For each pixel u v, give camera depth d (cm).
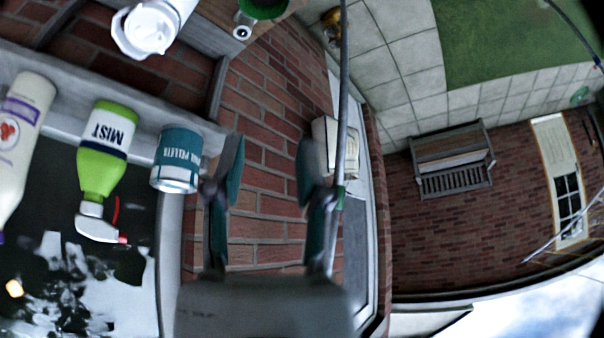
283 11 32.7
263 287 7.1
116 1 25.9
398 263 277.1
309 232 11.2
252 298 6.5
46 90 12.7
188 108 47.2
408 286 255.4
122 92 21.2
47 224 75.0
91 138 18.9
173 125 29.8
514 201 176.7
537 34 55.4
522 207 165.2
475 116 198.0
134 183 146.2
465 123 217.7
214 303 6.1
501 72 117.2
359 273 165.6
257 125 66.6
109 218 122.2
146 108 25.0
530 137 165.7
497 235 185.8
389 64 148.2
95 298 92.0
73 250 89.6
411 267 262.0
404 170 308.0
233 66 62.3
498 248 179.6
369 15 105.9
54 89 14.3
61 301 65.6
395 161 321.5
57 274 71.4
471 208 223.6
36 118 11.9
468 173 236.5
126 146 23.8
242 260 51.5
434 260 242.1
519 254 152.2
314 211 11.1
